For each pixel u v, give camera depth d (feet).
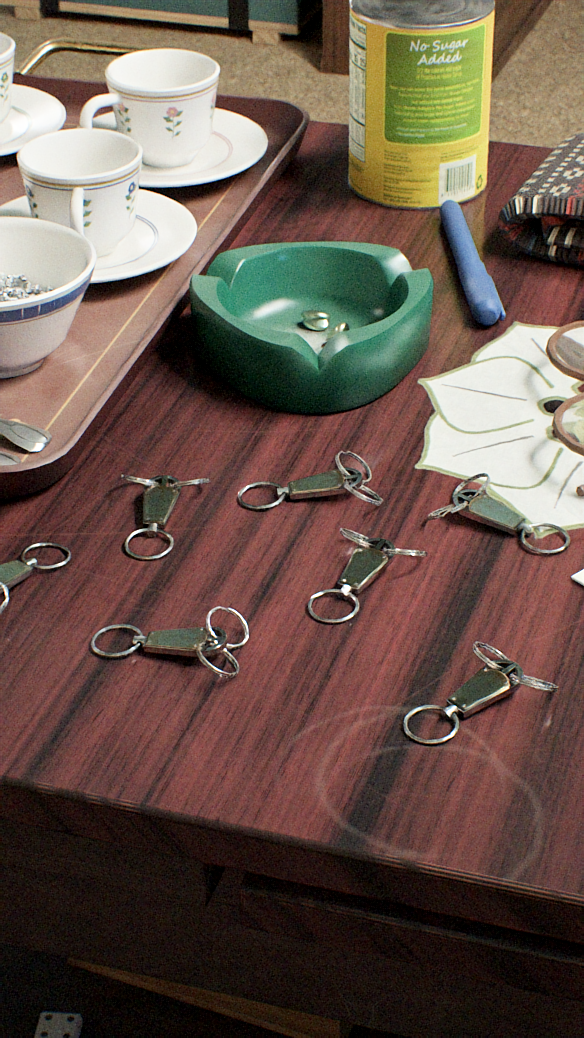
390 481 2.845
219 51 9.816
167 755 2.353
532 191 3.386
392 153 3.548
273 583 2.640
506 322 3.238
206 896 2.340
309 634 2.547
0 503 2.807
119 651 2.521
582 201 3.329
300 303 3.239
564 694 2.441
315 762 2.340
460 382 3.072
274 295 3.232
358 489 2.828
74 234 3.110
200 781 2.314
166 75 3.725
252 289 3.205
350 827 2.247
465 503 2.732
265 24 9.823
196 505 2.798
